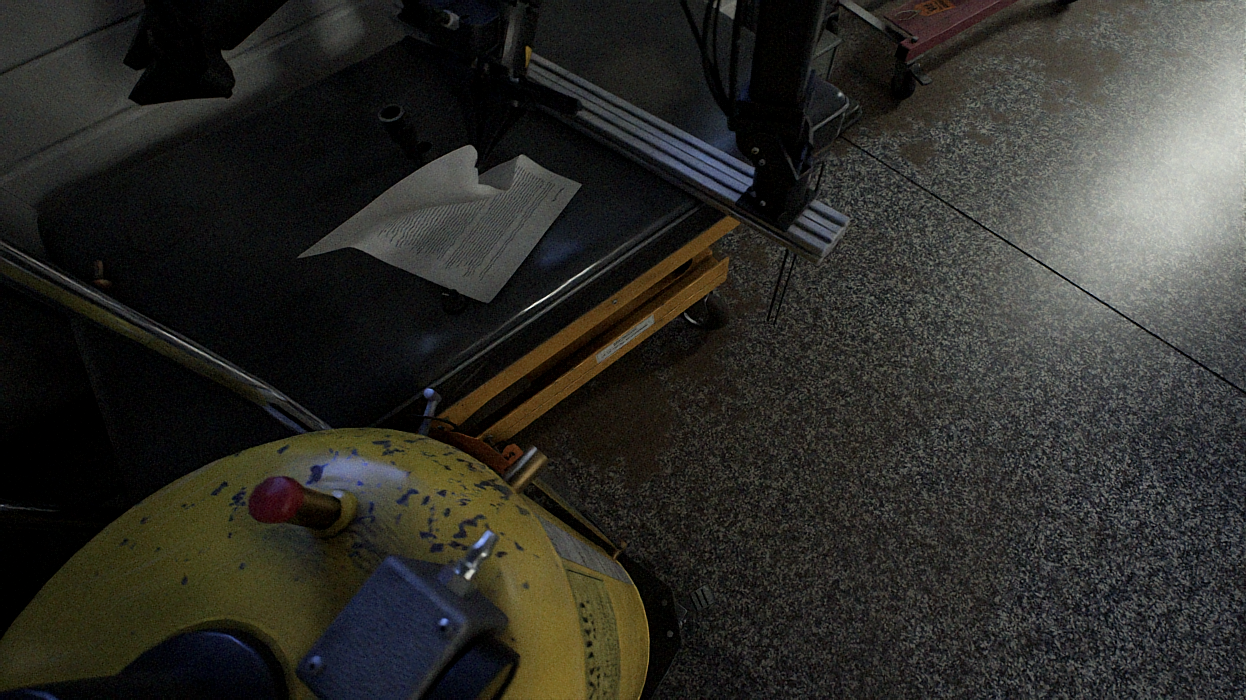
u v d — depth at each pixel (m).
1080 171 1.329
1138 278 1.186
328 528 0.272
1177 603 0.902
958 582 0.931
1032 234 1.251
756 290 1.215
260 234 0.668
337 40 0.915
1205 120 1.387
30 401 1.014
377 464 0.300
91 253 0.665
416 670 0.204
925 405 1.076
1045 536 0.958
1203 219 1.249
